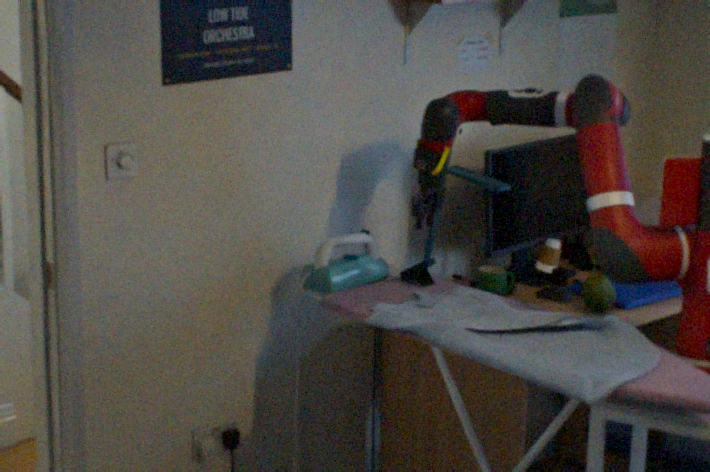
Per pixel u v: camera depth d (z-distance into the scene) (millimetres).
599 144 3262
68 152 3262
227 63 3545
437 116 3501
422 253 4187
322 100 3792
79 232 3344
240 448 3838
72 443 3434
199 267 3615
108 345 3467
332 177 3874
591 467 3263
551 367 3014
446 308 3469
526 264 4379
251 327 3778
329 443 4074
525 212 4188
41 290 3352
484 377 3795
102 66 3297
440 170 3561
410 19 3945
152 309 3538
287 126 3725
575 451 4746
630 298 4023
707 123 4677
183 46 3441
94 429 3488
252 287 3753
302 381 3950
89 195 3342
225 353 3733
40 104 3244
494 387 3773
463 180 4248
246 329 3767
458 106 3549
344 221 3939
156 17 3373
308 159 3800
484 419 3819
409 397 4031
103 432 3509
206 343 3681
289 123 3728
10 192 5717
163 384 3610
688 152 4750
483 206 4336
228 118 3584
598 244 3231
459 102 3570
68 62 3215
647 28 4735
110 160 3354
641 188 4896
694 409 2925
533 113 3530
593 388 2968
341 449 4114
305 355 3938
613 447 3802
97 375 3462
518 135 4384
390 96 3966
